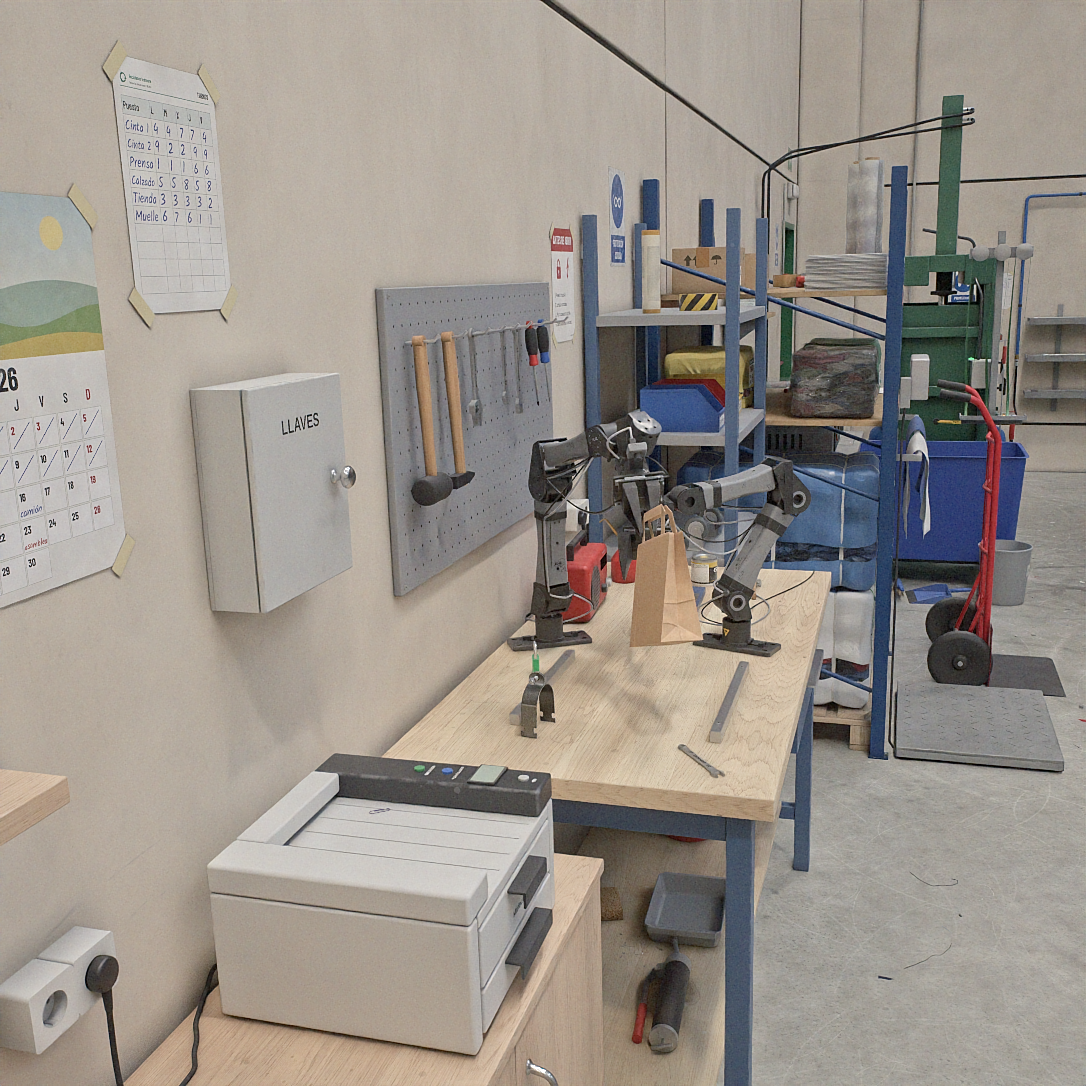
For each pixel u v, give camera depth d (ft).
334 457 5.615
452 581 7.954
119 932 4.623
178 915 5.007
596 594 9.406
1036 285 31.245
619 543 7.832
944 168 23.421
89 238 4.287
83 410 4.291
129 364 4.543
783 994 9.268
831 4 29.665
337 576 6.310
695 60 15.949
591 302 10.771
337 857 4.871
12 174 3.912
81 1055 4.431
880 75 31.191
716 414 10.895
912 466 20.471
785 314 31.122
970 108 23.286
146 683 4.727
